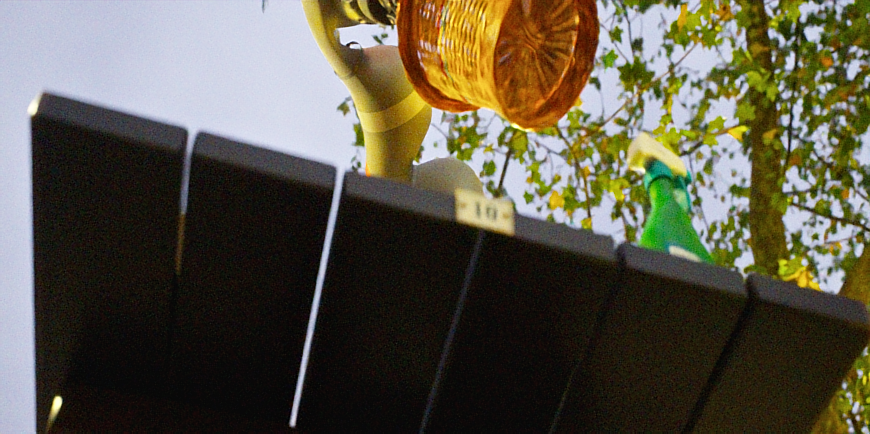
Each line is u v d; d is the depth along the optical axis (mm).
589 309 870
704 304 866
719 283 866
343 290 860
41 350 905
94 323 885
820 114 9411
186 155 809
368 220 817
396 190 825
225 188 800
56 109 775
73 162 787
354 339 893
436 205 827
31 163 790
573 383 930
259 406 944
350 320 880
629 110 15011
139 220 819
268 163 801
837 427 7557
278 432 940
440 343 895
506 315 875
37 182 798
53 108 775
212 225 821
